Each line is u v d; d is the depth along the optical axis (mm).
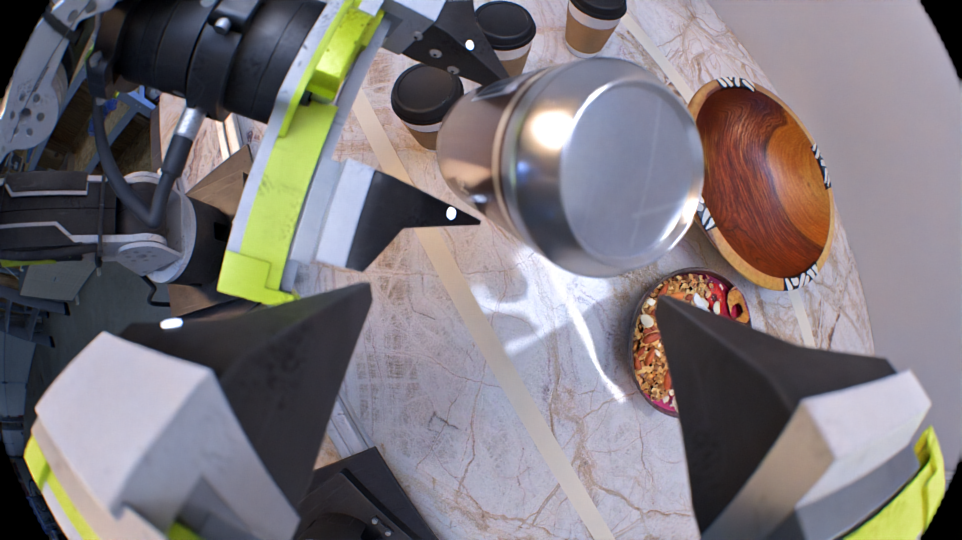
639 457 371
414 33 146
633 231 101
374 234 136
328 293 87
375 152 407
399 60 420
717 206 382
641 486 367
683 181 102
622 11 318
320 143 128
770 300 386
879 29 150
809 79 336
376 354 386
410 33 148
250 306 356
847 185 356
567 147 86
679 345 78
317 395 71
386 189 136
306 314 69
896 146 226
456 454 375
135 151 1111
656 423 375
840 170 360
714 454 54
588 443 374
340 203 125
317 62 104
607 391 380
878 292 346
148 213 99
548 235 96
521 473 372
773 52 374
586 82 82
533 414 378
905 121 188
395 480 338
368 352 386
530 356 384
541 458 373
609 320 387
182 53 82
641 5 429
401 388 382
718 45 423
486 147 108
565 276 392
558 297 390
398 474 373
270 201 120
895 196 261
